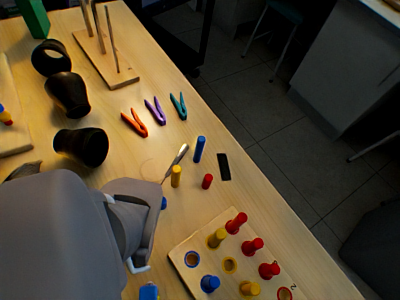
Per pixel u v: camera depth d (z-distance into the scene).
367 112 1.473
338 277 0.510
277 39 2.236
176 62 1.571
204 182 0.535
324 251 0.533
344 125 1.496
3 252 0.060
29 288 0.058
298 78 1.628
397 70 1.150
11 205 0.068
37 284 0.059
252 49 2.097
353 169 1.607
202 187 0.560
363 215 1.423
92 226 0.082
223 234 0.413
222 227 0.497
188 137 0.628
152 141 0.605
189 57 1.617
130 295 0.435
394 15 1.100
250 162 0.620
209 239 0.469
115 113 0.630
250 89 1.838
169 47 1.635
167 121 0.644
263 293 0.447
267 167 1.506
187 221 0.518
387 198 1.533
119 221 0.190
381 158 1.697
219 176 0.585
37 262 0.061
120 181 0.341
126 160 0.567
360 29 1.204
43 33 0.703
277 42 2.212
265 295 0.446
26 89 0.623
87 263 0.068
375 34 1.161
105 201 0.170
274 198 0.579
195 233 0.482
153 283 0.450
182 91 0.707
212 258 0.463
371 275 1.168
